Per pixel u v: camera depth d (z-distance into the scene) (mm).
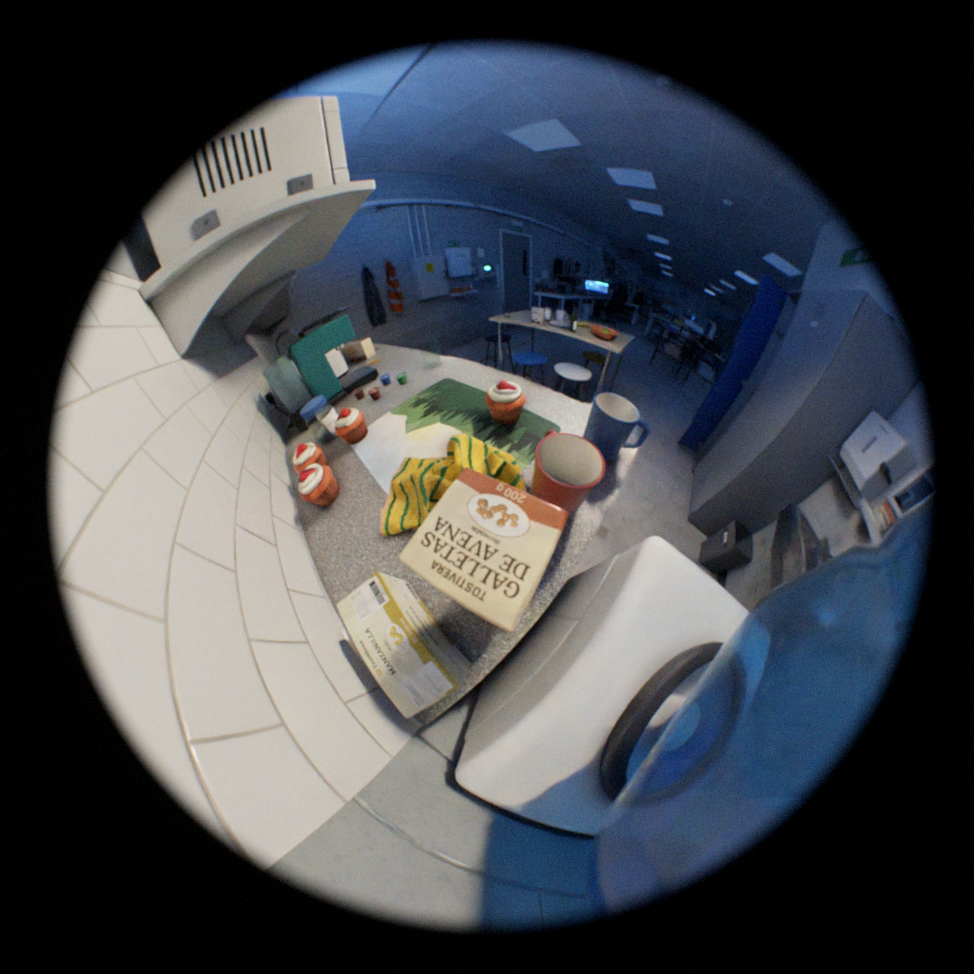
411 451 354
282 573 159
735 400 811
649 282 5283
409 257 1438
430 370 548
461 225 1399
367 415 443
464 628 200
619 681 98
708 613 108
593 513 269
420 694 107
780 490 391
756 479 528
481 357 2602
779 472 376
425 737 118
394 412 432
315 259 235
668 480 1307
